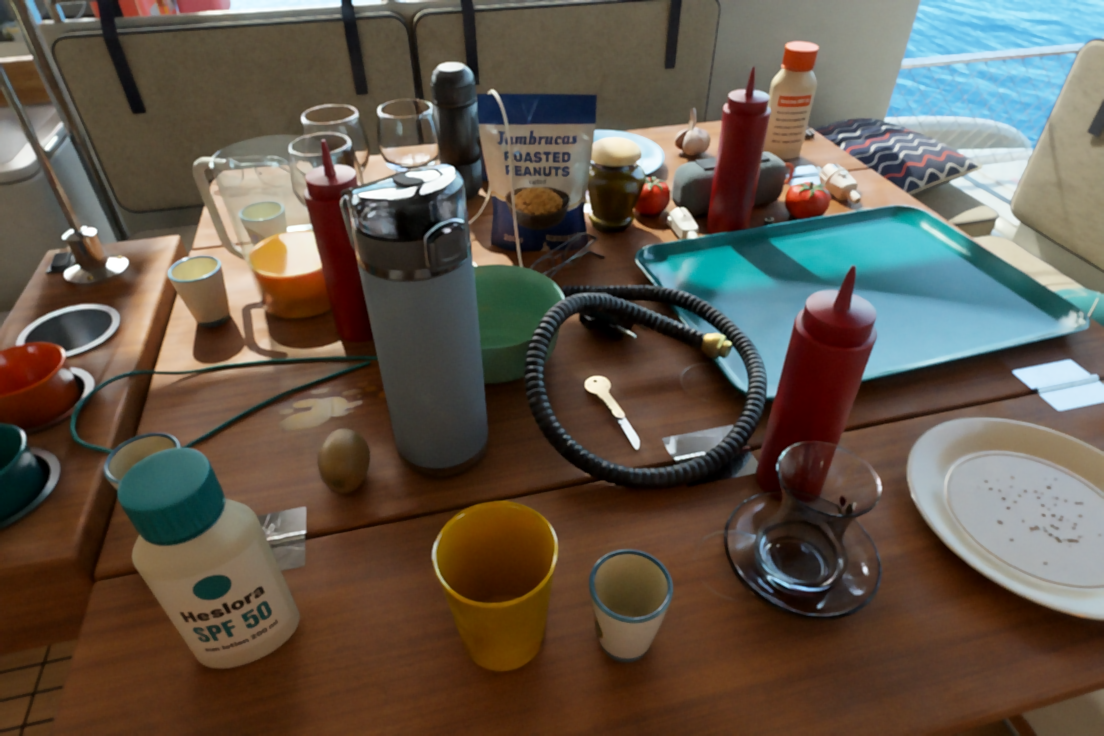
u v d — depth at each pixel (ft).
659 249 2.802
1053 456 1.940
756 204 3.149
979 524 1.771
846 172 3.219
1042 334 2.405
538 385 1.931
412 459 1.871
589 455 1.876
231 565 1.324
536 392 1.923
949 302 2.561
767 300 2.576
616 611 1.570
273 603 1.461
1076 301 3.541
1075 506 1.815
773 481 1.827
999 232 5.715
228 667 1.497
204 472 1.227
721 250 2.853
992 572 1.624
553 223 2.797
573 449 1.876
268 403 2.164
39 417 1.982
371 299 1.570
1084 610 1.544
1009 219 5.747
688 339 2.231
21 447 1.737
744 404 2.015
